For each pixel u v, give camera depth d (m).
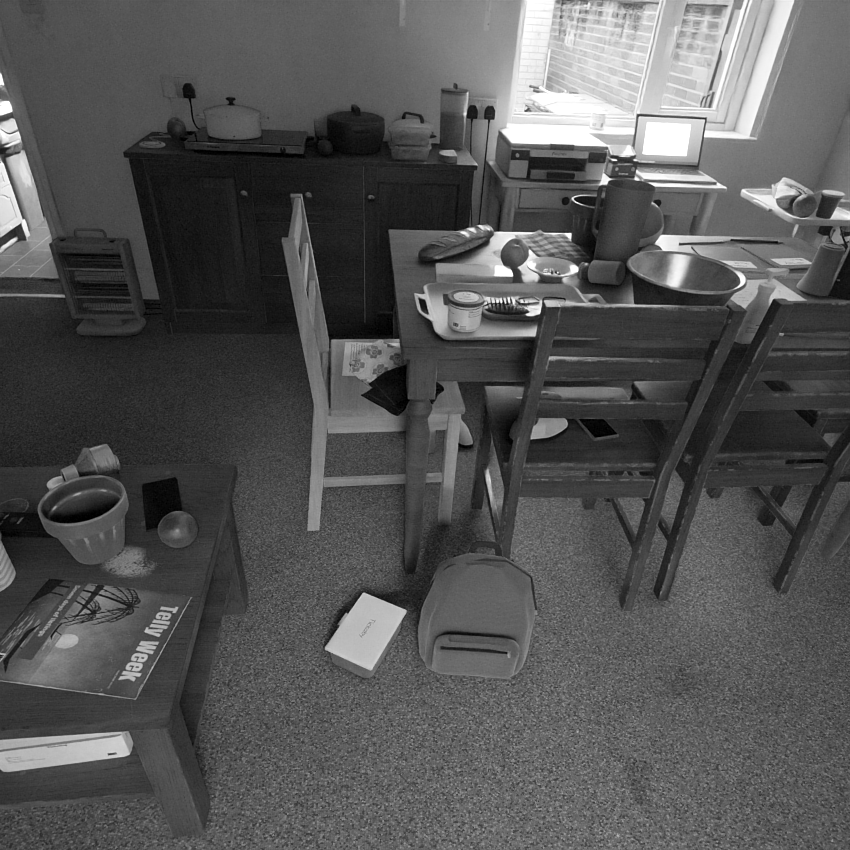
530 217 3.131
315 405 1.628
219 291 2.764
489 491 1.788
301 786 1.288
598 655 1.583
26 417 2.294
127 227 2.983
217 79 2.662
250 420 2.352
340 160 2.481
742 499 2.121
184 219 2.571
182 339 2.852
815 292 1.670
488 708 1.449
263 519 1.921
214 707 1.417
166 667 1.001
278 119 2.771
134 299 2.779
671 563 1.671
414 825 1.239
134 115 2.713
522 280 1.656
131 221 2.968
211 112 2.434
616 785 1.323
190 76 2.619
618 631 1.647
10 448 2.141
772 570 1.858
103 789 1.136
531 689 1.495
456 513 1.988
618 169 2.706
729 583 1.806
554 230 3.182
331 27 2.591
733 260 1.863
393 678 1.499
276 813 1.244
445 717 1.426
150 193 2.501
